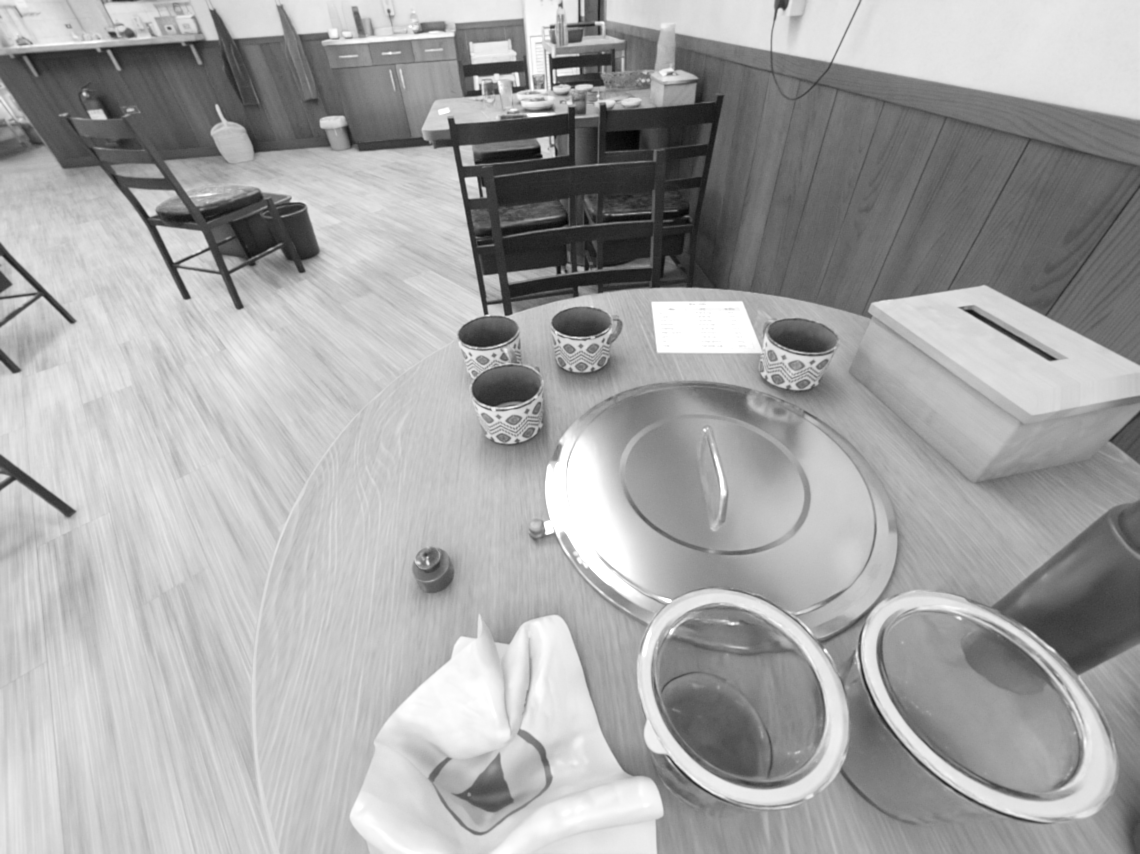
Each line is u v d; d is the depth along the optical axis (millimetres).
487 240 1878
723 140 1908
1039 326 493
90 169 4919
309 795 319
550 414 595
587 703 337
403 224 3232
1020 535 437
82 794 931
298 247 2797
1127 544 250
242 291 2579
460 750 302
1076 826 289
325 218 3405
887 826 293
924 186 1017
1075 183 747
